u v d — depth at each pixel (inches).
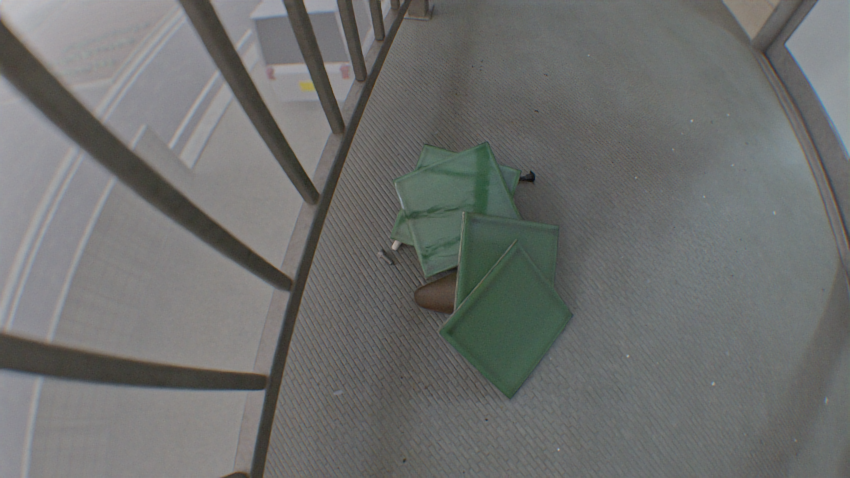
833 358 15.58
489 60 26.37
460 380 16.52
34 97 2.90
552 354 17.01
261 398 11.72
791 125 25.41
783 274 18.55
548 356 16.97
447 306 16.40
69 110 3.61
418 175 18.36
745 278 18.52
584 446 14.95
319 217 15.49
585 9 30.92
